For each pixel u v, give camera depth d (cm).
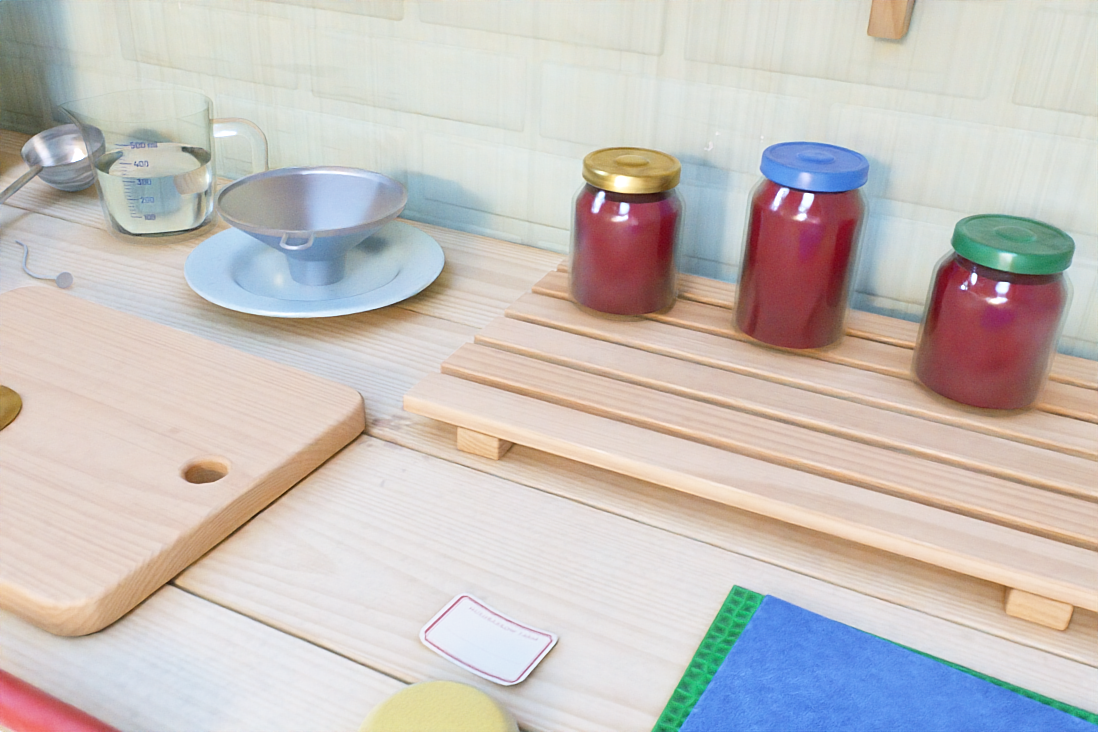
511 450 60.7
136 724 42.3
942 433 58.7
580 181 83.8
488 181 87.7
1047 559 49.2
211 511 51.2
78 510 50.8
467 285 80.5
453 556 52.2
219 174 101.0
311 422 58.5
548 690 44.6
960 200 71.4
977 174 70.2
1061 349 72.9
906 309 76.6
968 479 54.8
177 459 54.9
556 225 86.6
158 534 49.4
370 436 61.9
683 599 50.0
